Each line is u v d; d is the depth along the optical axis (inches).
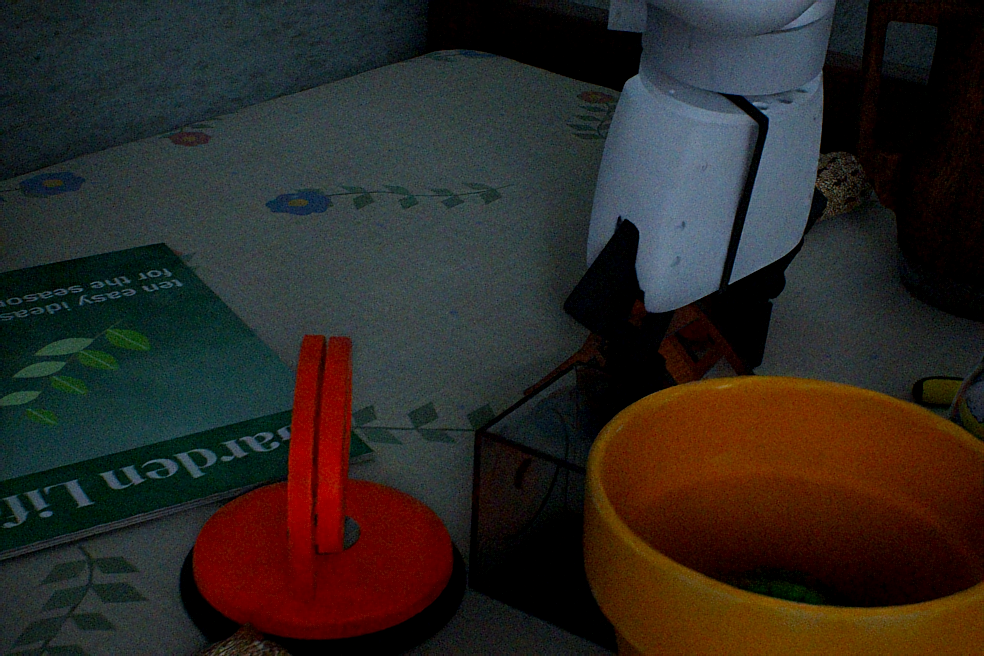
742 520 23.62
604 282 27.54
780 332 36.03
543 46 54.66
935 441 22.37
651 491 22.79
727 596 18.61
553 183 43.04
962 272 36.31
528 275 38.05
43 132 46.97
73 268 36.69
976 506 21.78
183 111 50.74
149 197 41.13
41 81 46.35
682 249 27.30
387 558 26.07
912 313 37.03
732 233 27.88
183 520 28.33
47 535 27.47
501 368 33.96
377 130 45.88
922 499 22.67
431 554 26.35
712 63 25.40
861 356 35.07
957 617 18.76
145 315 34.80
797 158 28.00
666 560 19.06
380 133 45.71
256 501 27.35
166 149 44.03
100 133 48.55
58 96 46.96
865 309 37.27
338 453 23.81
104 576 26.93
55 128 47.24
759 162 26.53
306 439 23.89
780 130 27.12
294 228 39.65
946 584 22.04
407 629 25.44
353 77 50.51
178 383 32.26
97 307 35.03
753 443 23.44
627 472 22.31
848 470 23.31
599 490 20.32
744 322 31.02
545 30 54.38
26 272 36.40
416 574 25.85
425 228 40.13
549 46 54.49
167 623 25.81
